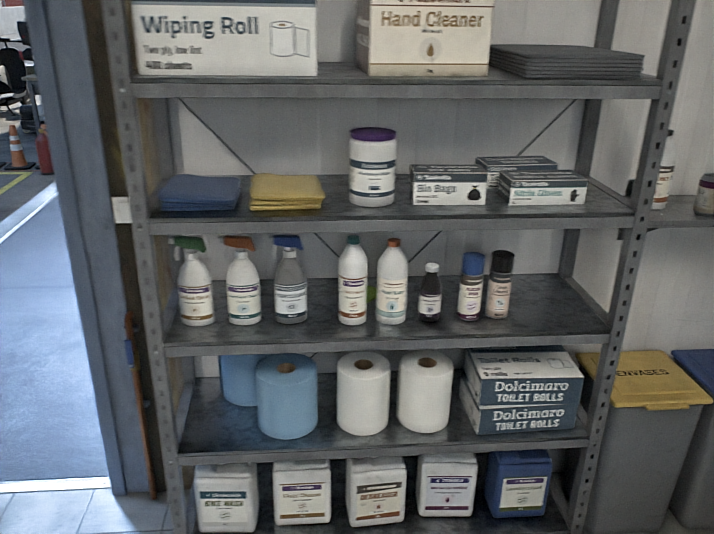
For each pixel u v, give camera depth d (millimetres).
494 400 1944
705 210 1902
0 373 3184
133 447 2355
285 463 2047
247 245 1739
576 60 1536
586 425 2004
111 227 2006
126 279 2081
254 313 1812
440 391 1926
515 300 1997
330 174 1991
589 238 2165
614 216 1683
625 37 1903
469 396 2043
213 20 1448
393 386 2215
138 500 2401
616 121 2006
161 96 1460
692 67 1957
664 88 1551
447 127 1969
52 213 5494
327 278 2131
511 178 1711
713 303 2316
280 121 1918
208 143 1926
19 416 2864
